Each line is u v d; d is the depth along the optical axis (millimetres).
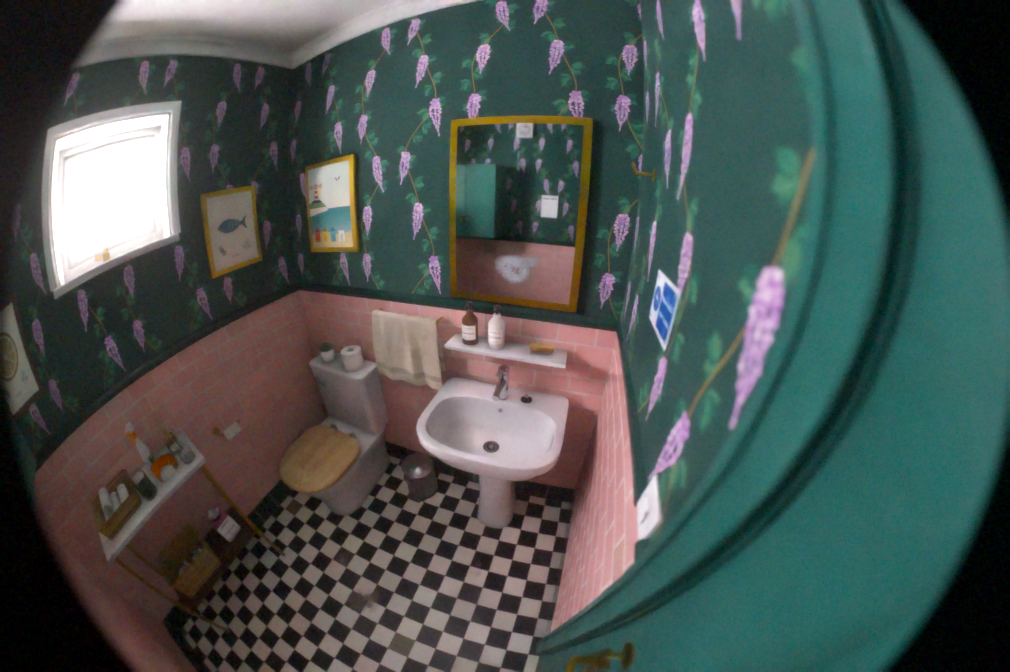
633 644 214
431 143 957
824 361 100
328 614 779
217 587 598
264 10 370
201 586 429
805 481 107
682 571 182
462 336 1170
